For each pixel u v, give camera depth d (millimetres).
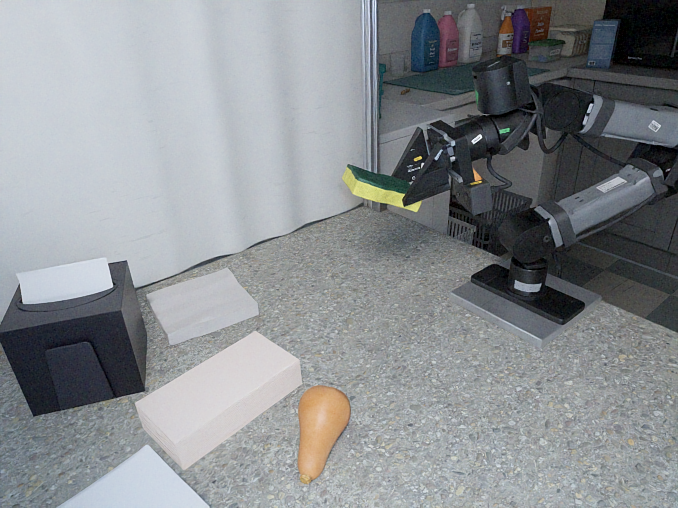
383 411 708
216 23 931
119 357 722
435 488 601
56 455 663
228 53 967
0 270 854
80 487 620
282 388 732
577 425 674
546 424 677
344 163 1241
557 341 824
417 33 2384
